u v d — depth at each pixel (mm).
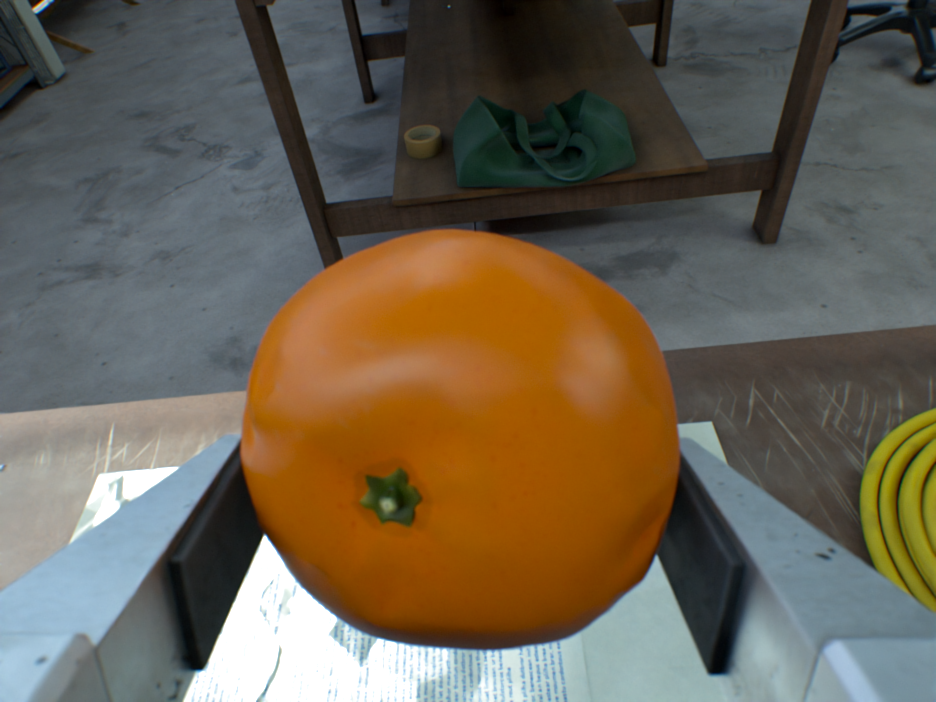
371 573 89
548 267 90
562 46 2196
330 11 3577
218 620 95
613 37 2199
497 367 80
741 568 82
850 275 1641
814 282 1639
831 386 427
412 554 86
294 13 3626
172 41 3537
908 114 2139
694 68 2560
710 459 104
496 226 1971
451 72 2154
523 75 2071
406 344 81
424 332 82
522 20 2408
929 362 431
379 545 87
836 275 1647
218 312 1838
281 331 90
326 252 1751
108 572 77
